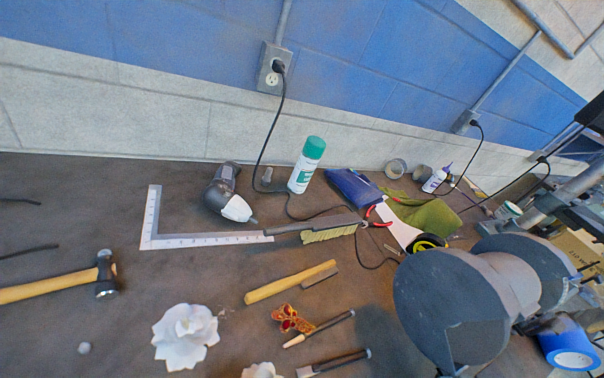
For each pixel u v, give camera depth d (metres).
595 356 0.648
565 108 1.524
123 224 0.536
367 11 0.653
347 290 0.632
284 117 0.793
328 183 0.952
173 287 0.484
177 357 0.402
